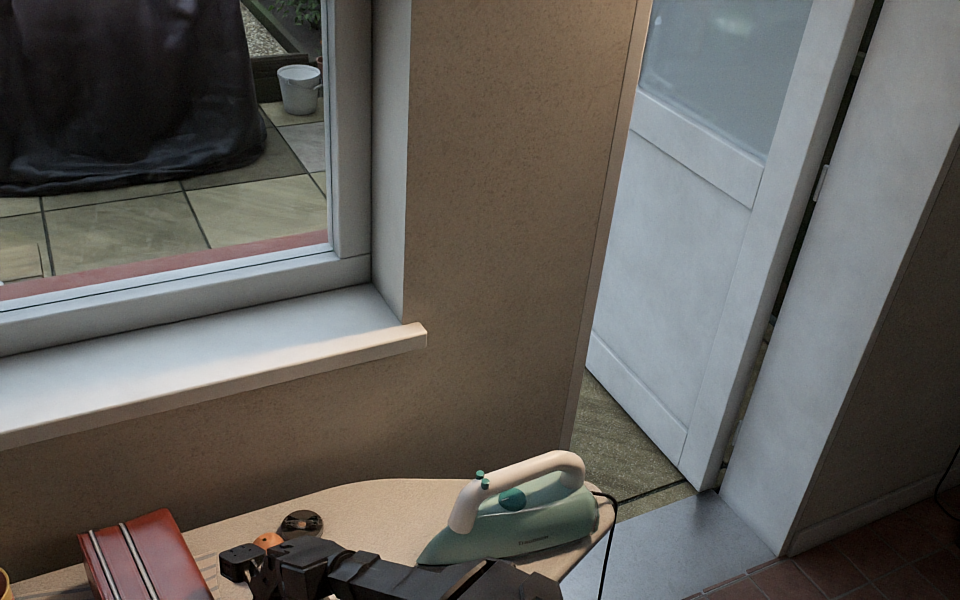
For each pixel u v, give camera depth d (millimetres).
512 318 1393
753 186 2116
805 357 2151
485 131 1170
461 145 1165
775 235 2080
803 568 2378
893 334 2001
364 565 835
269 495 1362
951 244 1898
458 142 1160
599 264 1417
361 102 1206
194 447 1240
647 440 2772
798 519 2323
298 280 1321
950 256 1924
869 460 2324
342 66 1164
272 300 1319
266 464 1322
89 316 1195
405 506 1314
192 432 1223
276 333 1256
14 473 1127
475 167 1195
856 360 2008
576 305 1446
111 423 1117
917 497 2593
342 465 1400
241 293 1287
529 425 1566
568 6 1122
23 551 1202
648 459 2699
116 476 1205
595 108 1235
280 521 1273
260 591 944
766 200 2084
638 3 1170
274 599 951
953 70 1652
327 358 1223
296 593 852
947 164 1720
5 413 1080
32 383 1130
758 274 2159
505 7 1081
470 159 1184
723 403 2385
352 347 1240
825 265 2034
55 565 1242
